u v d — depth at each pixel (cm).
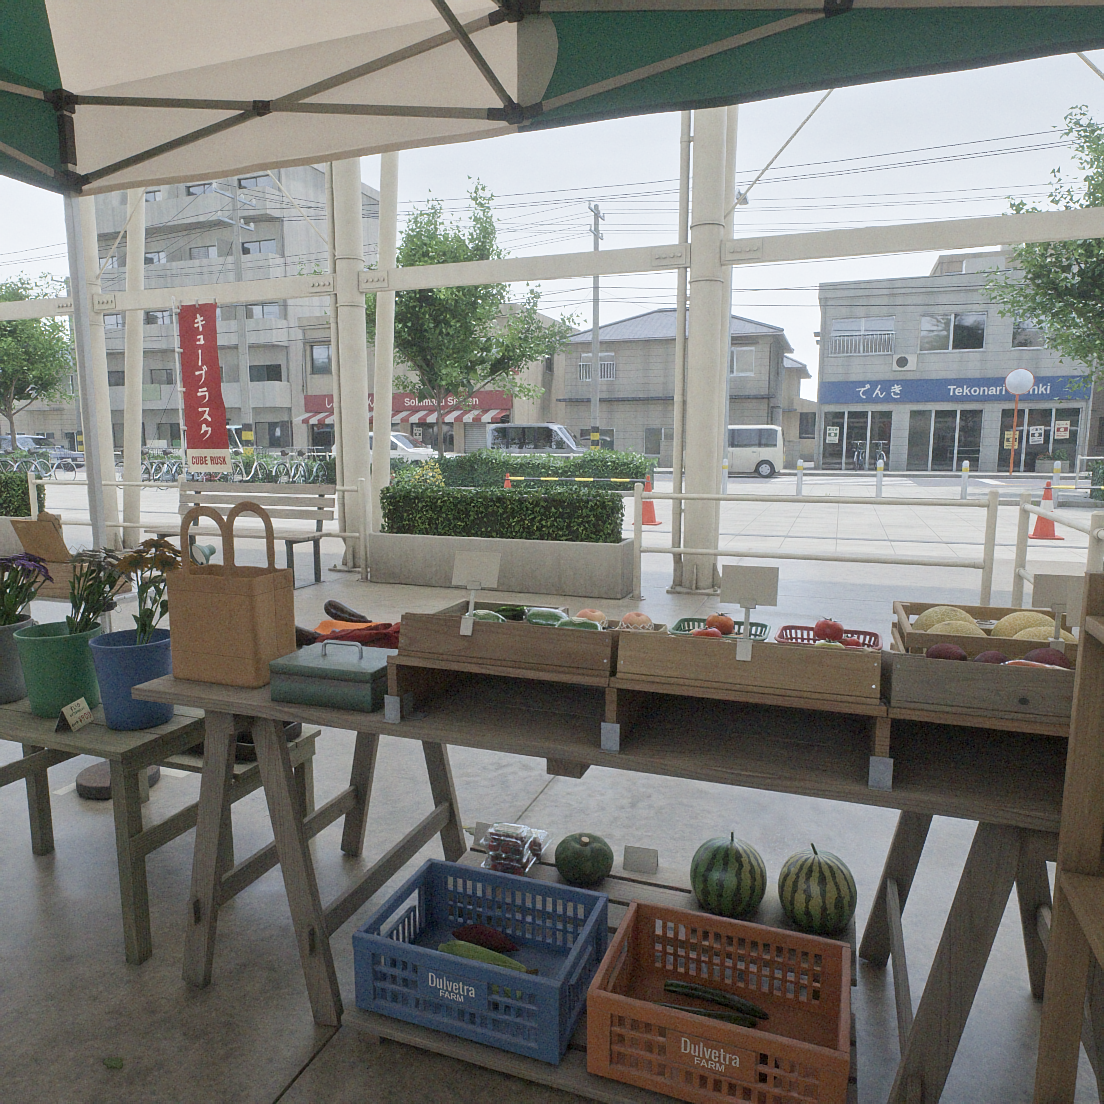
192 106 228.6
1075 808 96.6
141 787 262.2
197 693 154.4
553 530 620.3
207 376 720.2
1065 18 159.4
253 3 205.5
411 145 211.1
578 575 610.5
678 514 634.4
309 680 146.4
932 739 130.2
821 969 157.3
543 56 195.2
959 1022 119.0
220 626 158.2
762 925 161.8
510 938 181.8
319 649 157.9
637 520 593.7
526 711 143.9
